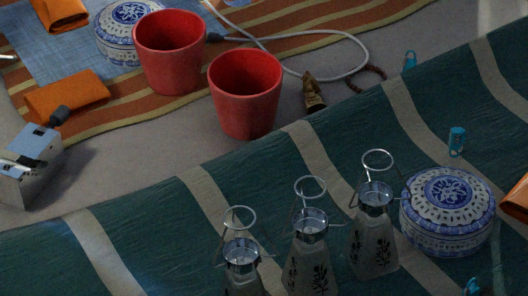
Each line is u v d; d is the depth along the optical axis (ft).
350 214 4.497
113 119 4.988
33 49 5.386
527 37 5.202
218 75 4.858
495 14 5.542
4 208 4.594
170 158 4.798
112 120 4.983
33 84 5.191
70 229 4.411
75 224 4.431
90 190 4.661
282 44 5.379
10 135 4.938
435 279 4.231
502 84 5.065
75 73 5.237
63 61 5.309
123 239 4.364
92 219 4.444
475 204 4.262
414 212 4.269
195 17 5.061
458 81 4.991
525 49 5.181
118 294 4.209
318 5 5.622
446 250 4.261
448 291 4.185
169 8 5.096
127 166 4.766
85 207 4.586
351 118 4.763
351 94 5.098
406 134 4.830
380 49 5.350
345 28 5.465
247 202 4.527
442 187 4.310
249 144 4.686
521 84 5.089
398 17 5.524
